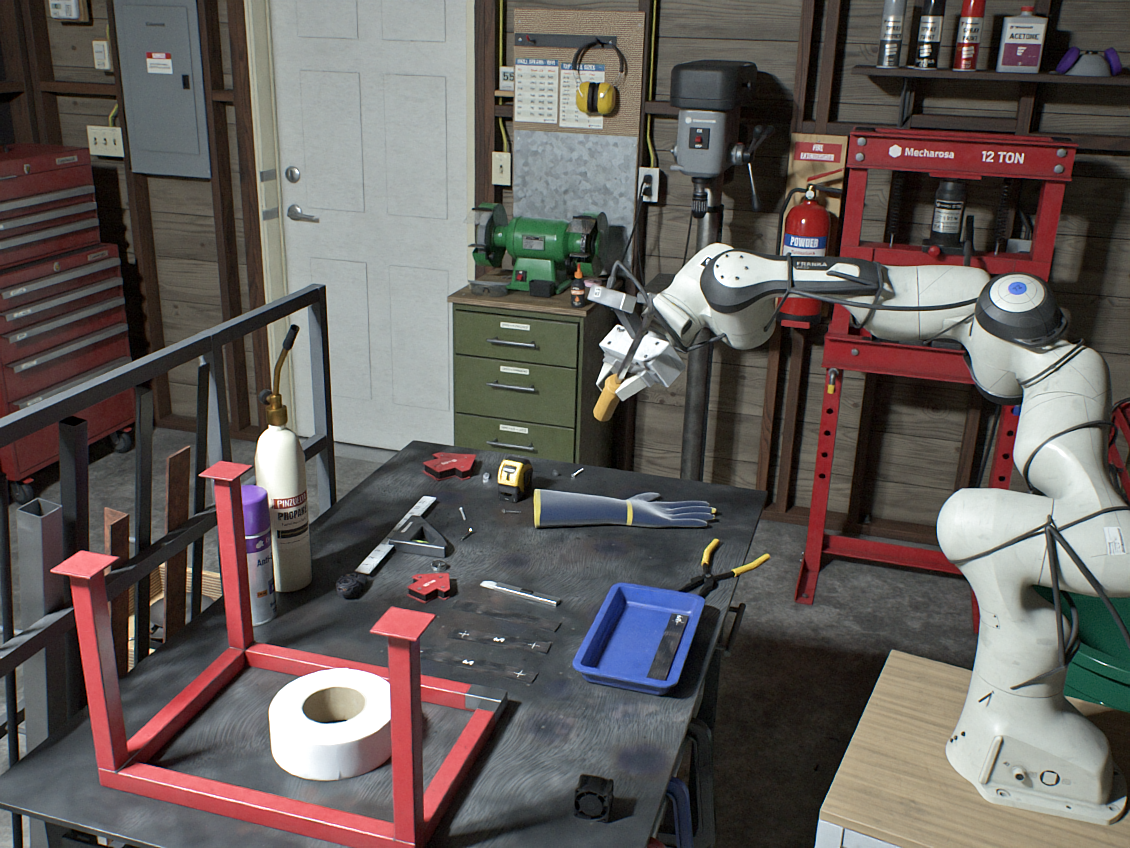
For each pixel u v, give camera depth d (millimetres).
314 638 1599
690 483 2158
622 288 4069
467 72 3886
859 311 1613
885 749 1514
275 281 4450
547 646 1588
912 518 4021
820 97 3557
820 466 3592
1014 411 3258
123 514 1520
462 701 1440
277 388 1630
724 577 1793
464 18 3935
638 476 2184
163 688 1474
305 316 4547
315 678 1410
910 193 3654
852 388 3930
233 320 1704
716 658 2181
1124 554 1298
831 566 3772
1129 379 3638
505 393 3714
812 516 3658
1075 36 3361
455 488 2108
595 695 1483
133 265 4702
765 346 3977
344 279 4431
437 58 4014
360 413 4622
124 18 4222
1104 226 3510
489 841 1219
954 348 3295
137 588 1624
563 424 3686
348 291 4443
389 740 1342
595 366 3776
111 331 4287
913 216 3675
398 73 4078
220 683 1469
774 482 4139
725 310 1633
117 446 4540
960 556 1382
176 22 4161
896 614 3479
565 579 1782
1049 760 1399
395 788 1157
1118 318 3587
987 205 3594
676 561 1850
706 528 1971
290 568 1704
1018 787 1425
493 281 3876
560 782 1315
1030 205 3555
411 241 4288
